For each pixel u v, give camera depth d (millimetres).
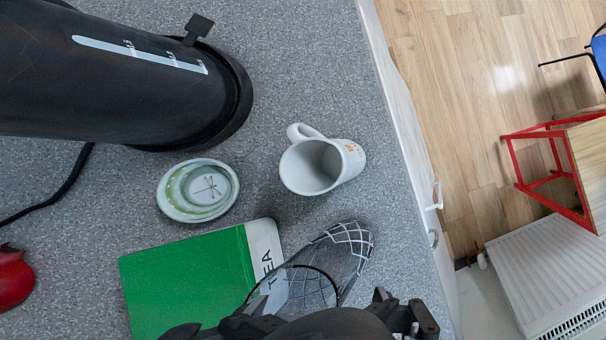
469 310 893
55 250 289
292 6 372
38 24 178
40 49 176
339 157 367
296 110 363
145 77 235
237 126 337
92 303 294
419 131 1069
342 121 378
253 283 278
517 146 1413
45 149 293
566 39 1551
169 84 254
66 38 189
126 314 301
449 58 1348
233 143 341
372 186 382
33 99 178
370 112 389
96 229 299
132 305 246
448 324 396
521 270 896
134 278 248
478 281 1049
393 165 392
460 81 1355
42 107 184
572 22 1573
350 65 386
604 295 678
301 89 367
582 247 925
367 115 387
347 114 380
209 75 296
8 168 284
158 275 252
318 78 374
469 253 1299
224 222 332
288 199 352
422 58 1310
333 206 366
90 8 313
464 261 1239
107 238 301
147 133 258
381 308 147
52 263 288
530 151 1431
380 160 387
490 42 1417
